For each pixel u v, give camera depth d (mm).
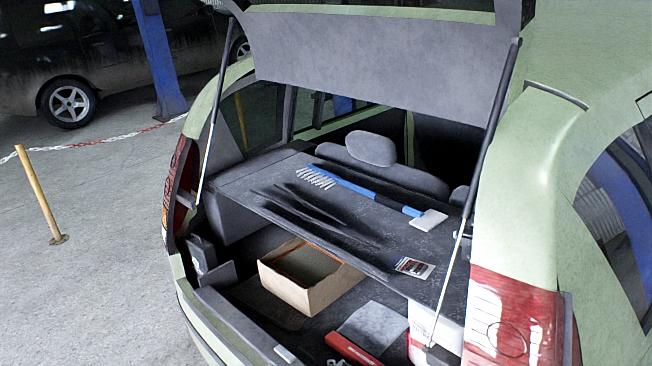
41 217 3878
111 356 2430
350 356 1500
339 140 2442
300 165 1890
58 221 3788
